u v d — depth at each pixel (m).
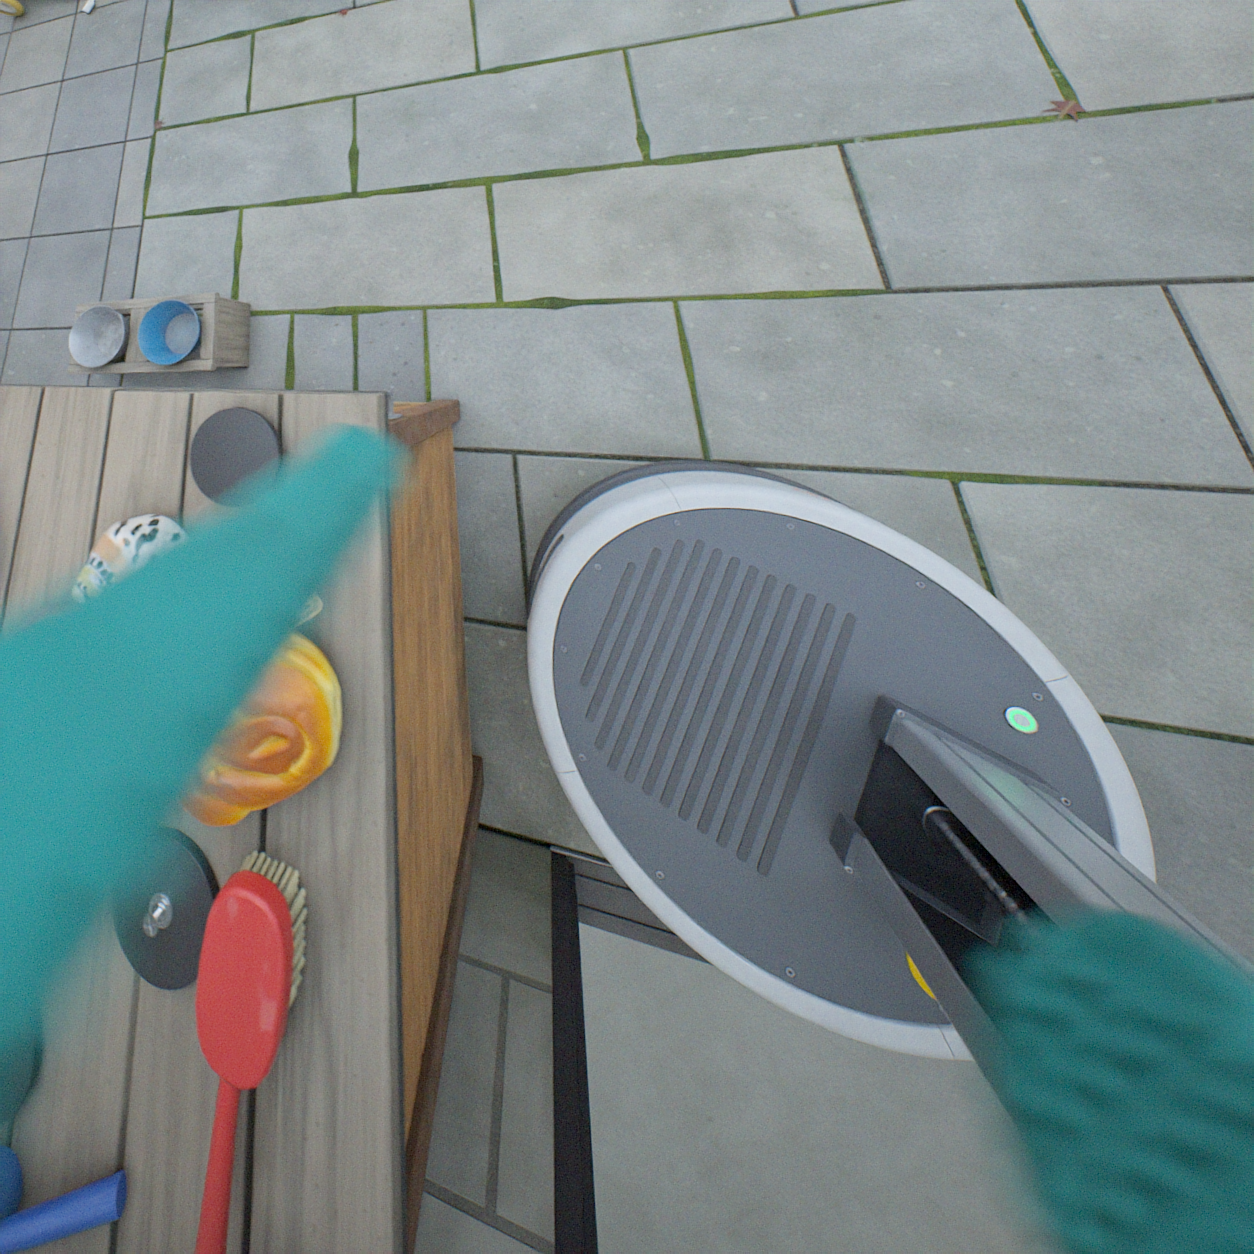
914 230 0.866
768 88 1.006
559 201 1.073
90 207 1.515
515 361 1.009
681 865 0.562
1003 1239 0.572
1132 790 0.483
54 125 1.680
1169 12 0.842
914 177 0.887
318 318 1.174
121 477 0.513
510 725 0.845
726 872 0.550
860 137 0.933
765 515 0.625
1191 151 0.784
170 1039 0.367
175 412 0.515
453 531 0.864
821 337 0.863
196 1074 0.356
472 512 0.954
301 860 0.373
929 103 0.912
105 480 0.518
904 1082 0.622
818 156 0.945
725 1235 0.631
